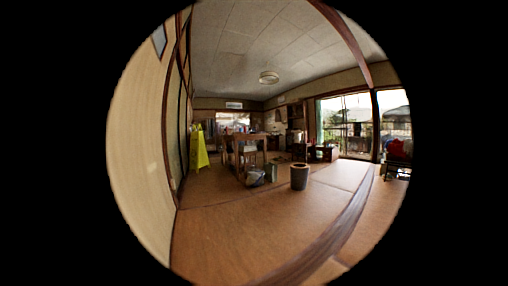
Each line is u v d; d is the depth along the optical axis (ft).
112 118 0.523
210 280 0.806
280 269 1.124
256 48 5.615
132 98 0.905
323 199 3.204
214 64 6.938
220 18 2.902
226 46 5.137
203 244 1.607
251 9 2.594
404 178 2.333
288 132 12.312
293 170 4.082
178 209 2.634
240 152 5.630
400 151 2.406
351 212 2.169
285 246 1.663
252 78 10.090
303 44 4.904
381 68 3.784
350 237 1.391
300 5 2.144
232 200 3.575
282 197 3.711
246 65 7.664
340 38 3.508
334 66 6.601
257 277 0.985
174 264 0.872
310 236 1.815
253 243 1.800
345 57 5.055
